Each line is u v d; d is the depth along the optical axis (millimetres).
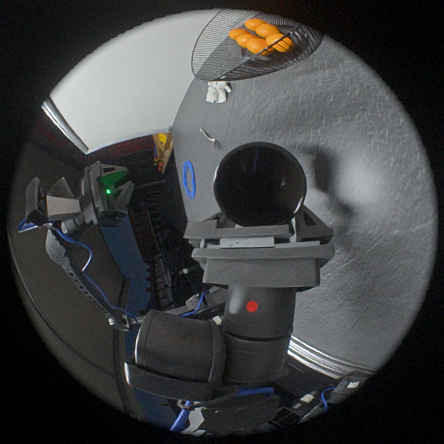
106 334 744
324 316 196
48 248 81
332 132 121
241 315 74
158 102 487
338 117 97
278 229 89
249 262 88
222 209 130
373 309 81
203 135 458
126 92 280
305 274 70
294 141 187
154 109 541
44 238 375
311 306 233
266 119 215
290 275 73
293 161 90
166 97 467
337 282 173
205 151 482
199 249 103
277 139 216
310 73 75
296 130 174
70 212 100
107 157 1961
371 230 109
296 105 146
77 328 340
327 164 153
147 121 643
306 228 105
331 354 140
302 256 73
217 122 356
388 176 62
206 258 101
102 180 145
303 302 255
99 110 277
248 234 96
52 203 61
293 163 94
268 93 175
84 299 771
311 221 111
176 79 340
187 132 592
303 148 179
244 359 53
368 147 77
